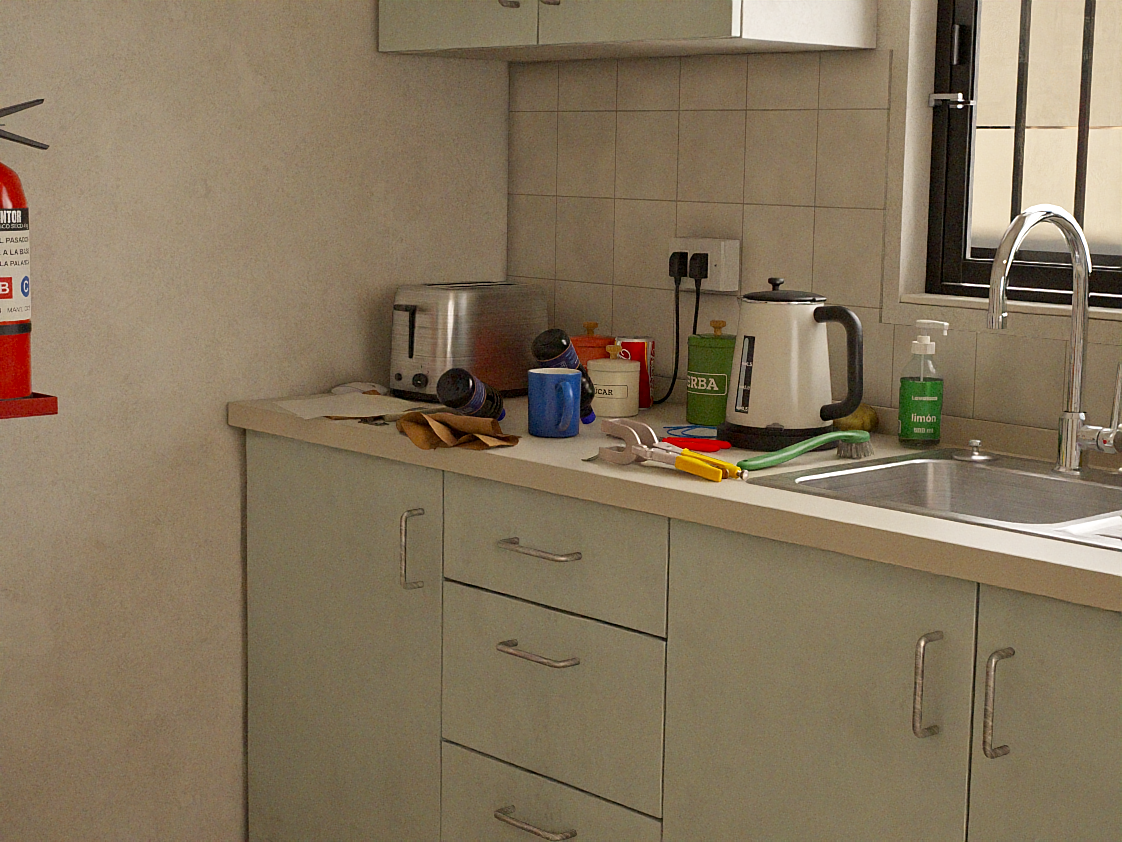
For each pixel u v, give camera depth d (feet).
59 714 9.890
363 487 9.609
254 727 10.542
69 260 9.636
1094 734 6.580
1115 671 6.499
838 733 7.431
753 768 7.781
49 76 9.450
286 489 10.120
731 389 9.086
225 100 10.145
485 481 8.895
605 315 10.996
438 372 10.343
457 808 9.253
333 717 9.969
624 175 10.788
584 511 8.408
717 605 7.856
